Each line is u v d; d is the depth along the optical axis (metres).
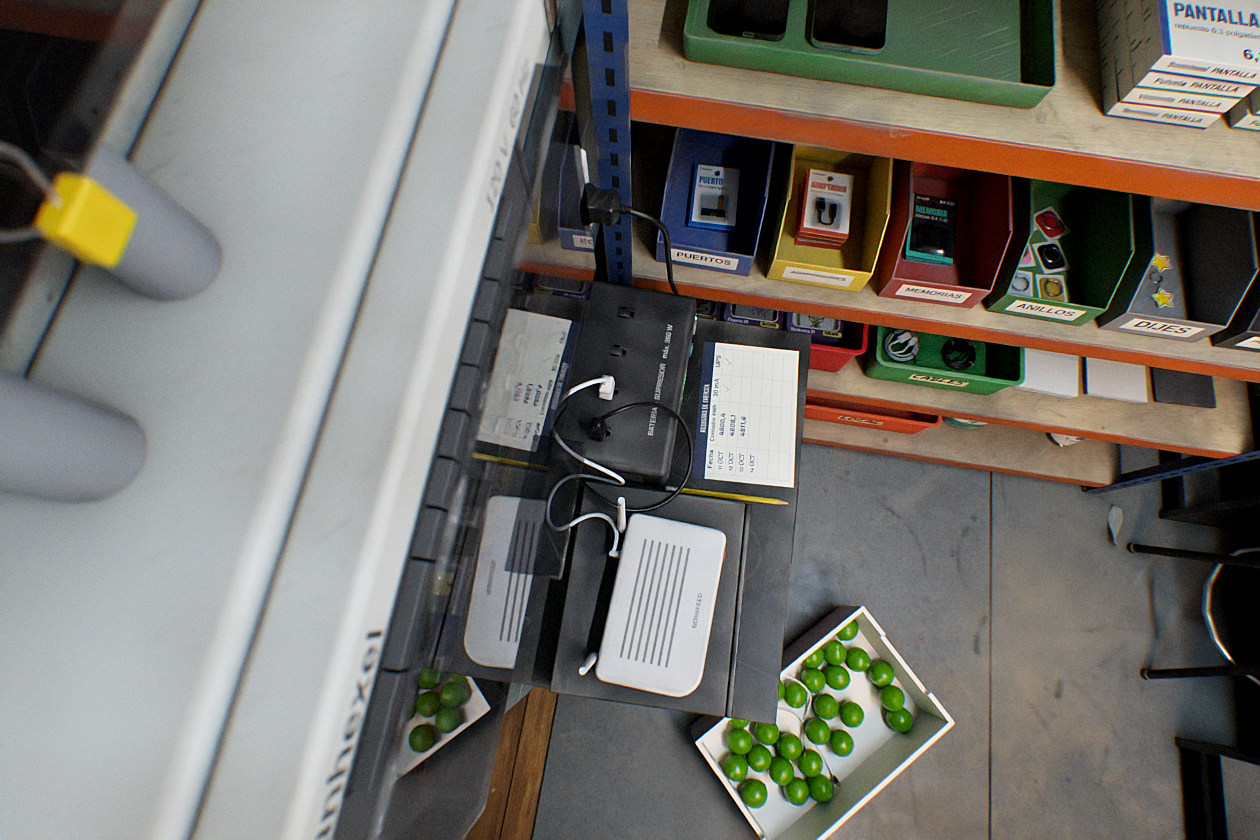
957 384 1.233
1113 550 1.654
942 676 1.556
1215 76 0.535
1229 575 1.643
